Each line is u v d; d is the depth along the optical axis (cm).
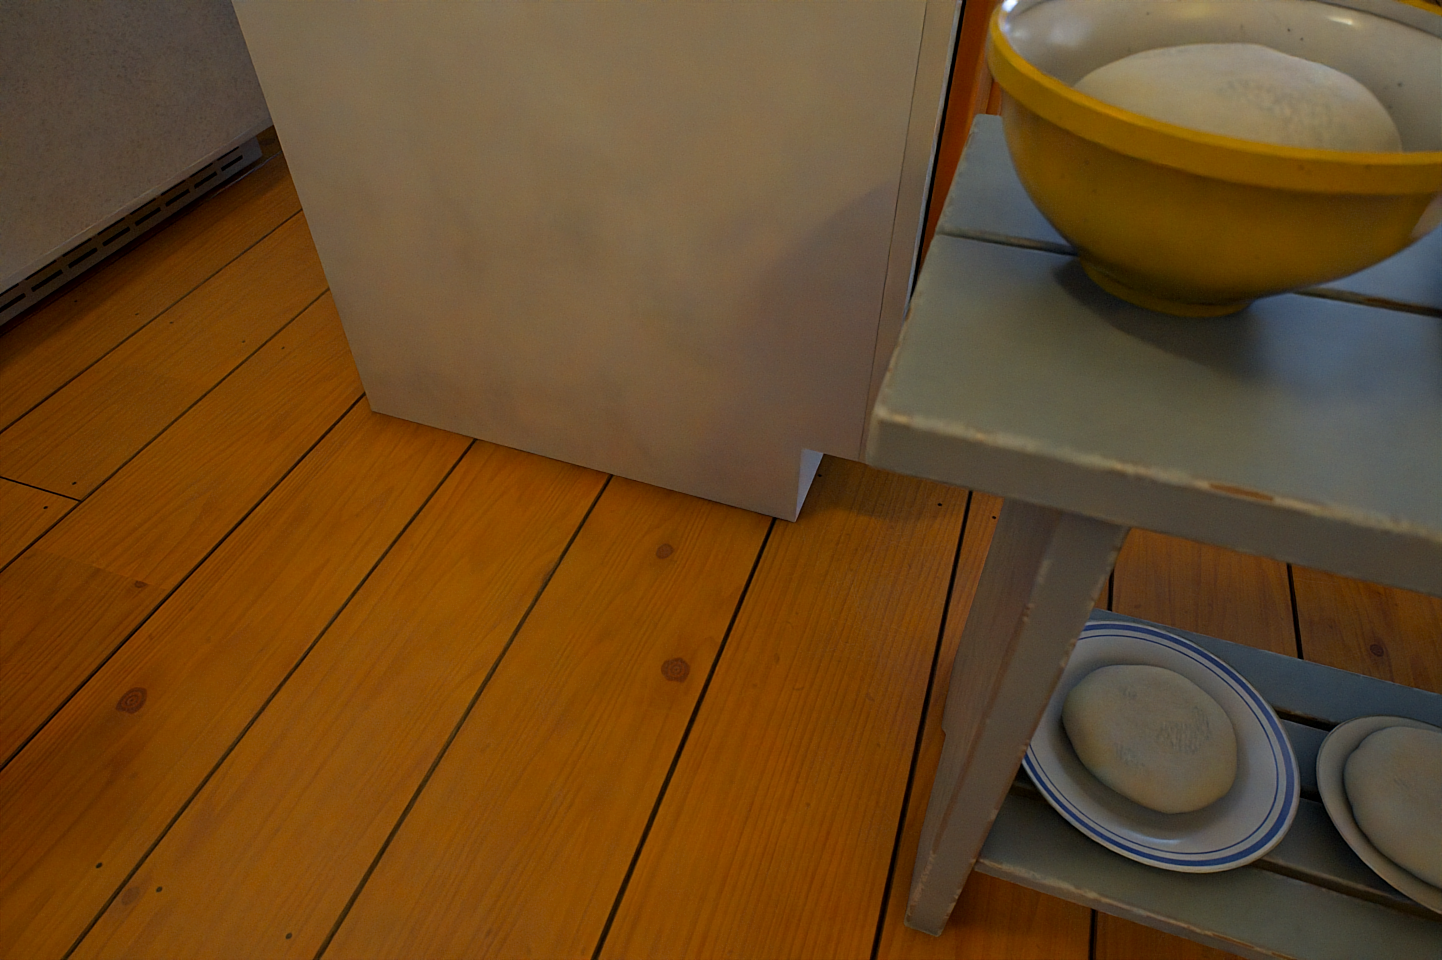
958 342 38.1
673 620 89.6
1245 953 57.0
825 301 78.6
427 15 73.7
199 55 132.3
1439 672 85.6
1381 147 33.1
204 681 84.6
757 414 90.0
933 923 67.5
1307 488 32.1
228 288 130.8
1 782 77.5
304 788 77.2
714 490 99.6
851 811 75.8
